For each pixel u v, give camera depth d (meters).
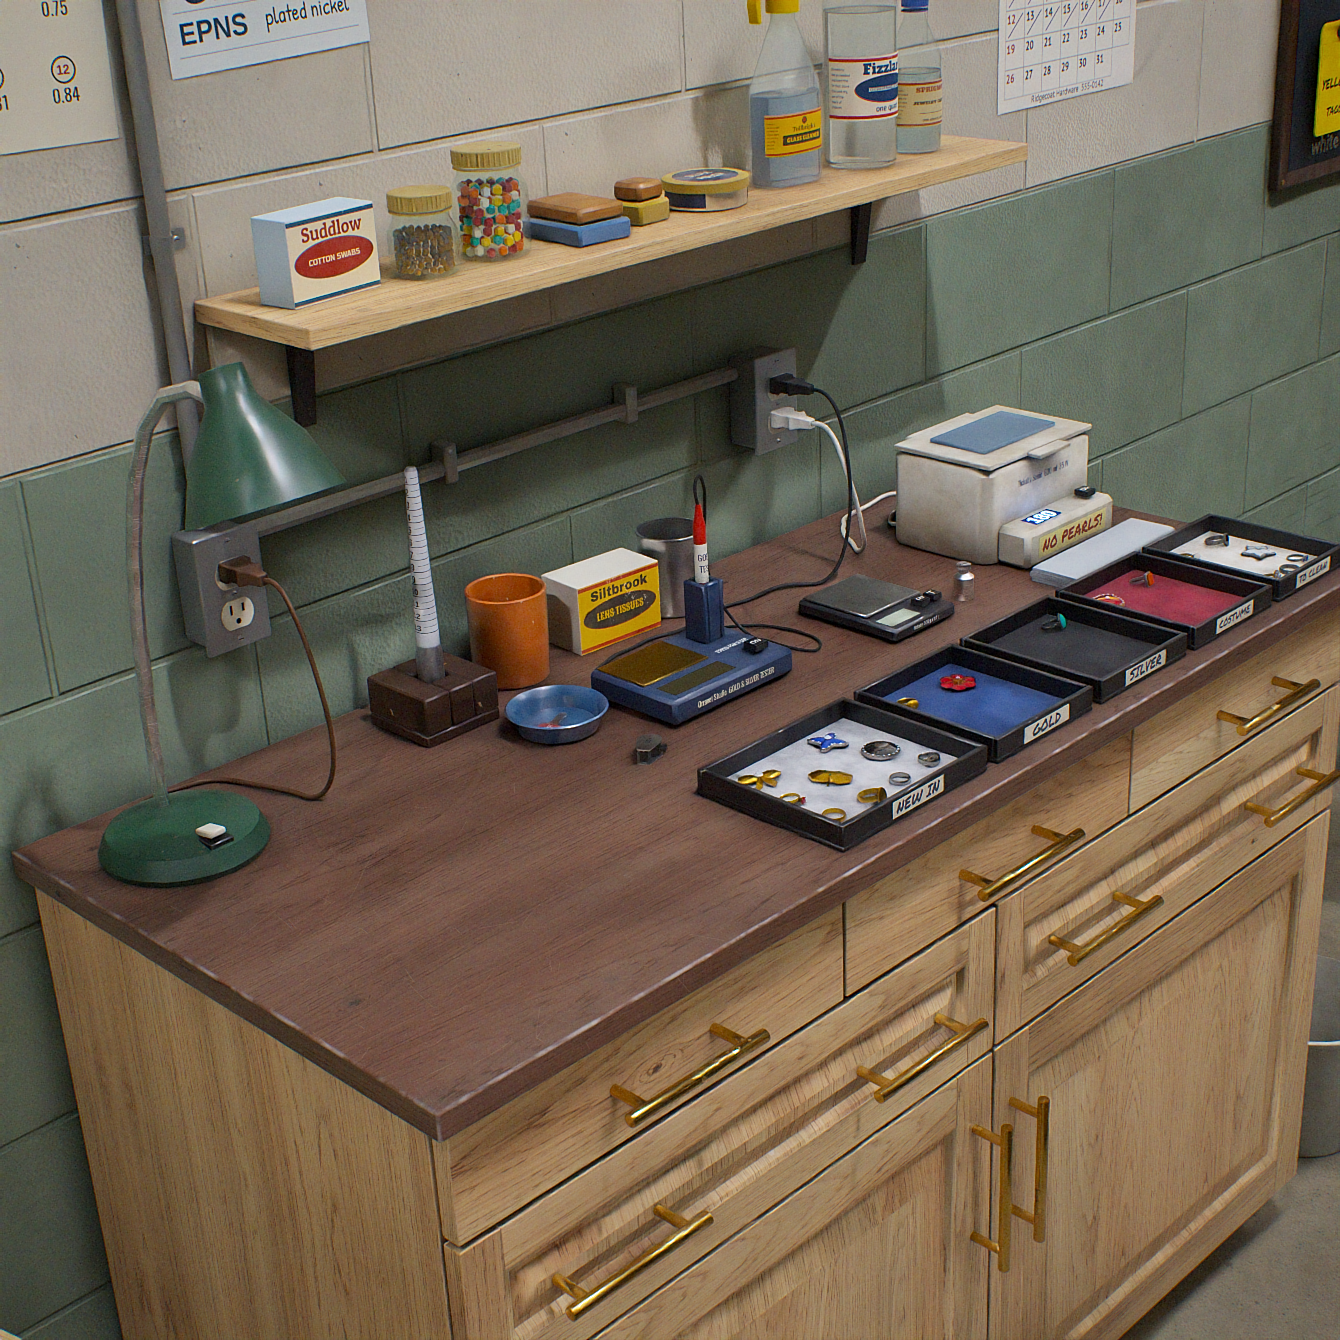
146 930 1.655
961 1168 1.974
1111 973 2.093
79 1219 1.962
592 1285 1.611
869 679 2.039
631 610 2.155
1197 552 2.301
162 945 1.634
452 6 1.911
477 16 1.935
